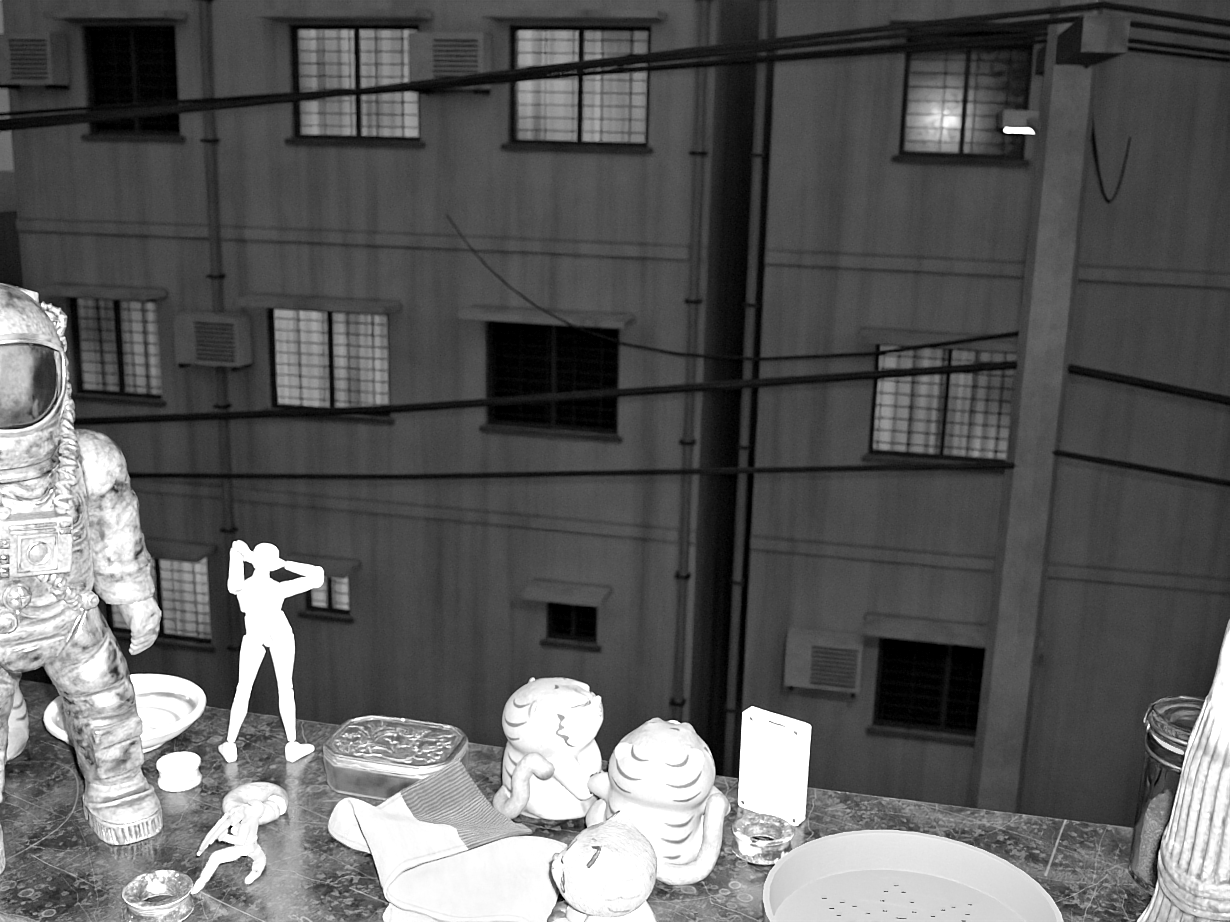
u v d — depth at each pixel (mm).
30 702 875
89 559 684
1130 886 692
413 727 802
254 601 771
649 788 674
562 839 728
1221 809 550
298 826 734
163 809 747
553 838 729
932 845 696
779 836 723
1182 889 570
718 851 685
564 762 731
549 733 728
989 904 672
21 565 634
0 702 664
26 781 773
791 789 744
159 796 761
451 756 765
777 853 708
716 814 681
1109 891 687
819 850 690
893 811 765
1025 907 658
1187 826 568
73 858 695
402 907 652
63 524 643
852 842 698
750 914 663
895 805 772
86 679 691
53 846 706
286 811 749
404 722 808
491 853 695
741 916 661
